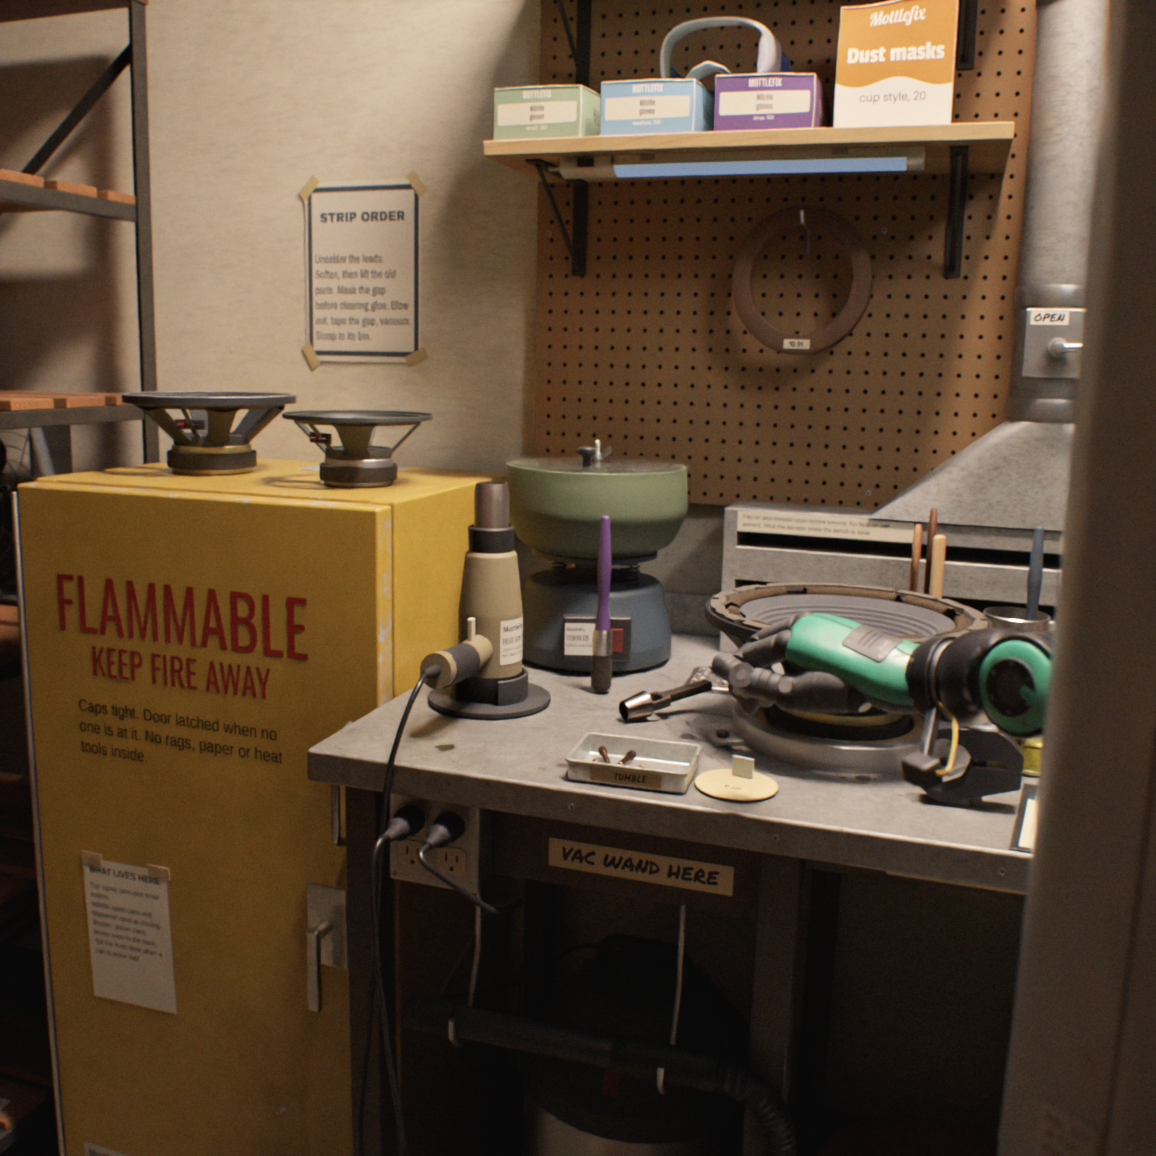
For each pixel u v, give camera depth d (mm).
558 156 1489
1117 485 492
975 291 1549
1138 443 481
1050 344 1399
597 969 1596
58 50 2011
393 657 1463
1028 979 560
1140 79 468
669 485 1488
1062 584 535
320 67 1849
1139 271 475
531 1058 1545
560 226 1634
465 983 1773
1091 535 507
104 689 1579
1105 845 509
